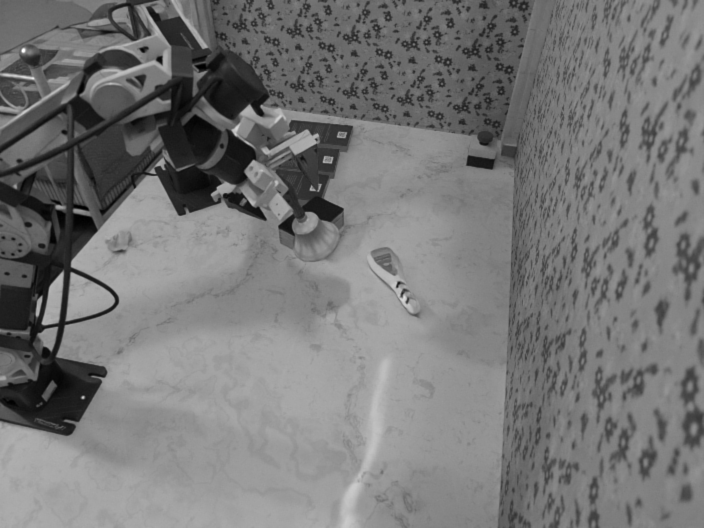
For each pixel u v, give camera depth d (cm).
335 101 147.7
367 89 142.7
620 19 57.2
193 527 71.6
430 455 79.5
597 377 44.5
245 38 140.8
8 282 65.5
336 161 131.6
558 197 74.0
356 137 143.3
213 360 91.3
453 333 96.1
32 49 146.1
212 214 119.4
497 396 86.9
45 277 65.3
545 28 116.8
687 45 37.6
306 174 84.9
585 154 62.8
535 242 85.5
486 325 97.5
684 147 35.4
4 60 217.8
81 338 94.2
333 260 109.2
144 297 101.4
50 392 83.9
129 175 208.8
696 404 27.9
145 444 80.1
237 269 107.1
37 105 56.5
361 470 77.7
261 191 64.3
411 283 104.9
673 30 40.9
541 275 75.9
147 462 78.1
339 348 93.5
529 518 56.9
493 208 122.1
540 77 114.7
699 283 30.1
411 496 75.1
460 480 76.8
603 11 65.9
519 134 135.7
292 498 74.7
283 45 139.6
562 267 64.2
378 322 97.8
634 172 44.6
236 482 76.2
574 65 78.9
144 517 72.4
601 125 57.9
